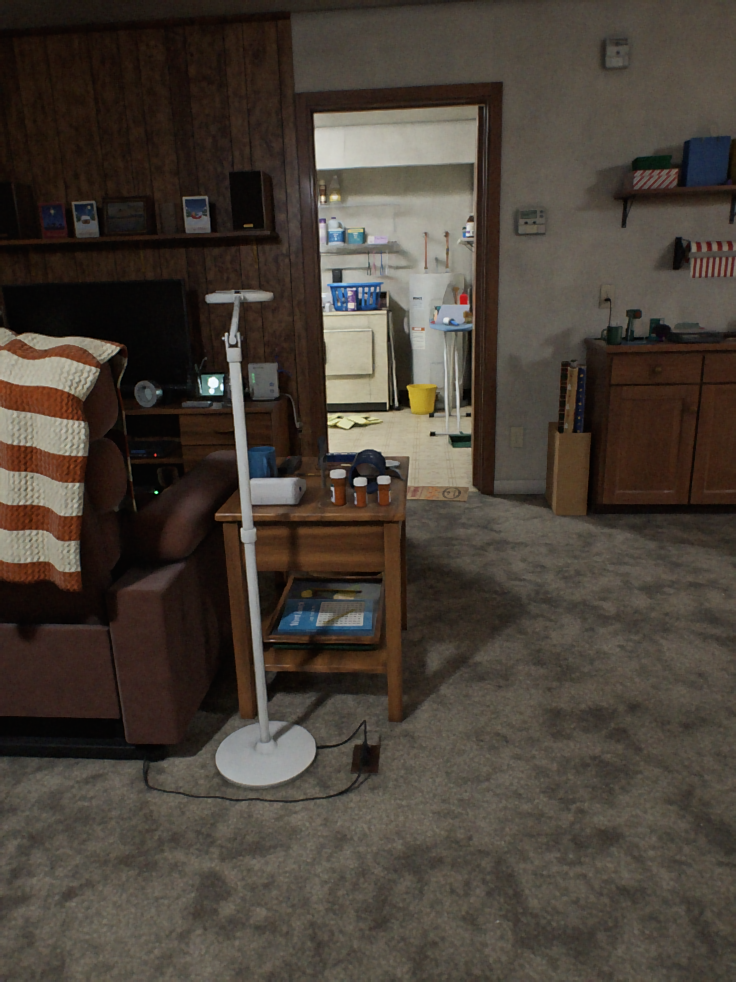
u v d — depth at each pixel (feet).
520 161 11.517
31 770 5.933
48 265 12.612
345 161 19.602
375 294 21.077
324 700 6.796
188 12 11.029
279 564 6.117
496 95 11.238
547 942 4.257
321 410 12.962
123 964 4.202
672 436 11.079
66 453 4.732
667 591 8.887
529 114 11.313
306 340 12.605
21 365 4.796
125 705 5.716
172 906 4.585
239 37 11.331
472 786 5.582
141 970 4.163
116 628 5.520
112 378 5.314
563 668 7.219
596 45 10.967
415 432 18.704
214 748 6.137
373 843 5.045
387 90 11.348
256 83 11.499
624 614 8.326
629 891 4.584
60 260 12.569
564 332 12.216
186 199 11.663
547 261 11.914
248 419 11.475
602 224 11.680
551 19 10.919
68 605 5.589
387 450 16.810
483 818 5.245
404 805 5.403
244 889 4.695
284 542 6.055
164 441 12.550
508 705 6.626
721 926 4.322
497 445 12.872
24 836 5.214
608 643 7.682
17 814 5.437
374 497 6.247
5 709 5.825
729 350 10.700
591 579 9.312
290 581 7.758
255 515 5.913
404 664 7.390
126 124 11.840
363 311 20.839
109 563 5.713
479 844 5.008
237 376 5.090
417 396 20.970
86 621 5.655
